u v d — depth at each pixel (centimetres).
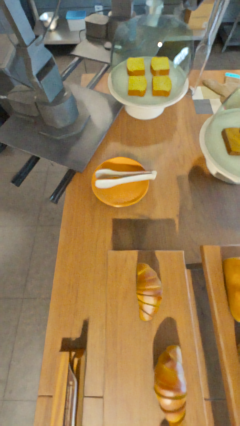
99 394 32.0
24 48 36.9
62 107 48.6
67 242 43.4
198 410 25.9
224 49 221.8
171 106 61.6
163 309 31.1
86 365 33.8
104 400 26.6
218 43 236.3
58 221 140.7
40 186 154.1
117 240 43.2
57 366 32.5
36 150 51.8
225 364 21.0
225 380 20.9
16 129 55.5
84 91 62.0
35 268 126.8
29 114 56.3
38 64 40.7
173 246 42.3
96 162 52.8
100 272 40.4
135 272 33.7
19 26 35.0
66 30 217.2
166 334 29.6
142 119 59.5
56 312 37.4
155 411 25.9
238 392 19.9
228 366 20.9
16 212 144.8
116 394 26.8
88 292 38.8
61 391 31.1
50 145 52.5
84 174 51.2
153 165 51.9
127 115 60.4
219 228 43.8
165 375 24.6
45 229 138.3
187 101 62.4
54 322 36.7
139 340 29.4
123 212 46.2
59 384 31.5
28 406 97.6
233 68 213.8
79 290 39.0
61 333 35.9
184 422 23.2
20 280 123.8
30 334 111.0
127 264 34.3
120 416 25.8
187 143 54.8
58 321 36.8
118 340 29.5
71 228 44.8
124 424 25.5
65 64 226.0
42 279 123.7
